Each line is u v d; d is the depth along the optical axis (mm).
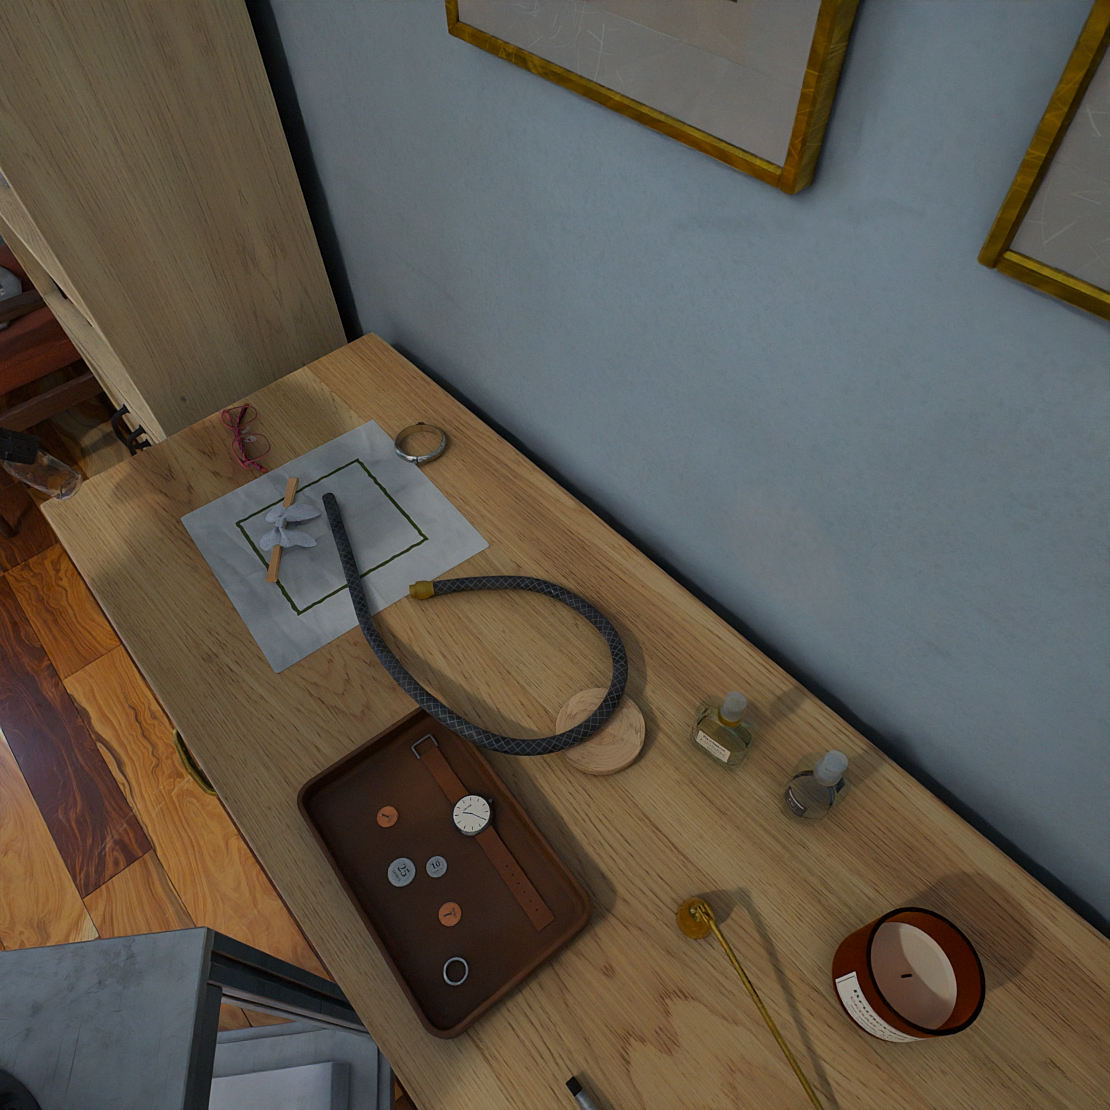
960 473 503
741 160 470
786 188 457
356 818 674
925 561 572
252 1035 1194
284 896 641
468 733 680
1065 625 507
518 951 608
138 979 584
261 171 944
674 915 625
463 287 879
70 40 738
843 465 581
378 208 929
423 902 631
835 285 495
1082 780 574
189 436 972
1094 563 465
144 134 832
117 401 1738
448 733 720
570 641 782
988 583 537
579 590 819
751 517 708
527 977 591
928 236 429
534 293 773
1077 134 333
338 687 755
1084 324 392
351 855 655
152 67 798
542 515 881
